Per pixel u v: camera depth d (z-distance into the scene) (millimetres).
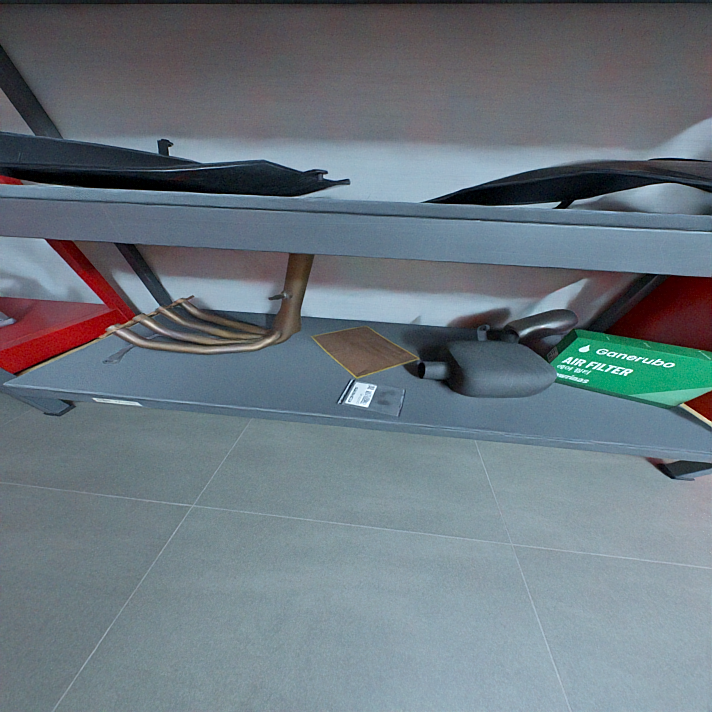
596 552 414
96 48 454
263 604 344
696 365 445
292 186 385
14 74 470
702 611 356
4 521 418
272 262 760
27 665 291
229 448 560
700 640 331
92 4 416
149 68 467
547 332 624
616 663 311
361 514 450
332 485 495
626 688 294
